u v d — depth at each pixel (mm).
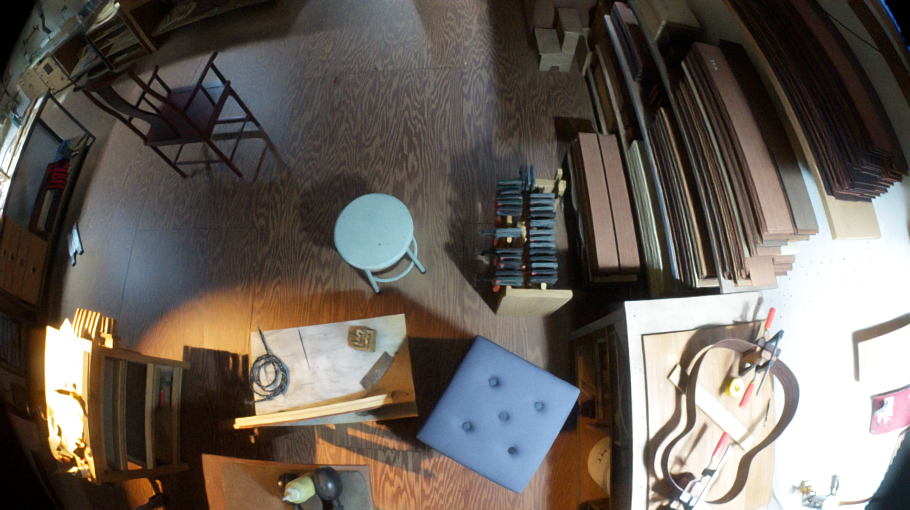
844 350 701
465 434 1029
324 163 2299
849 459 534
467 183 2219
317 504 926
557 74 2524
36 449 1272
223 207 2215
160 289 2021
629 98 1919
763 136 972
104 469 1029
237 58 2741
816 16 585
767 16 714
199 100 1948
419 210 2165
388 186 2225
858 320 658
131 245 2140
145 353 1867
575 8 2284
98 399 1092
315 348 1453
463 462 1007
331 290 2009
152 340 1899
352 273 2041
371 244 1609
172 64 2820
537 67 2549
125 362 1328
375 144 2336
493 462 995
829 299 800
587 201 1798
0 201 1345
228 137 2421
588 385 1620
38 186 2168
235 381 1826
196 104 1938
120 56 2862
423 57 2607
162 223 2192
